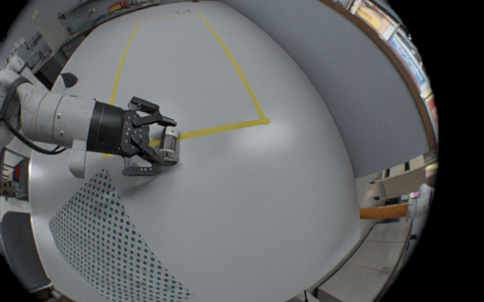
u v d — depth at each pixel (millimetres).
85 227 200
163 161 220
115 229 212
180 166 268
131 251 198
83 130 116
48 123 80
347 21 136
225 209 242
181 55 391
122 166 261
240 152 283
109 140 145
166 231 222
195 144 285
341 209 236
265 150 286
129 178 253
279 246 214
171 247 211
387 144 153
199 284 183
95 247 187
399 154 105
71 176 240
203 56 391
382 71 110
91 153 266
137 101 208
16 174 399
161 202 242
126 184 248
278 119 317
